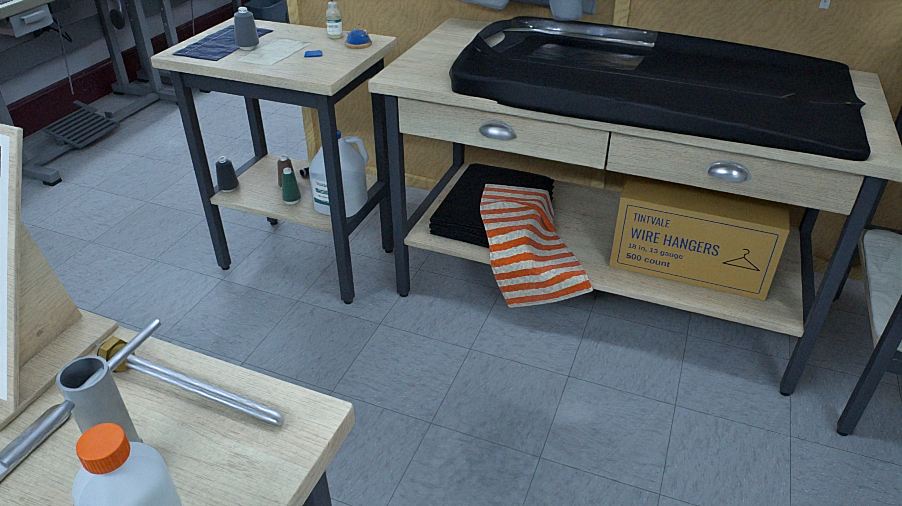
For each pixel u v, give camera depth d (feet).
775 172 5.108
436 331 6.955
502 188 7.179
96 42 11.592
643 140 5.374
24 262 2.552
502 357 6.649
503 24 6.854
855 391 5.581
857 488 5.388
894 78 6.156
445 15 7.516
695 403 6.150
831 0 6.012
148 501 1.686
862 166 4.729
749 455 5.675
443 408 6.128
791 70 6.092
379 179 7.475
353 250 8.107
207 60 6.196
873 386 5.424
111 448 1.622
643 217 6.110
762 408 6.091
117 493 1.649
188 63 6.145
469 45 6.158
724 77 5.942
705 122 5.018
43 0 8.485
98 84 11.771
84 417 1.996
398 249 7.015
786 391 6.158
